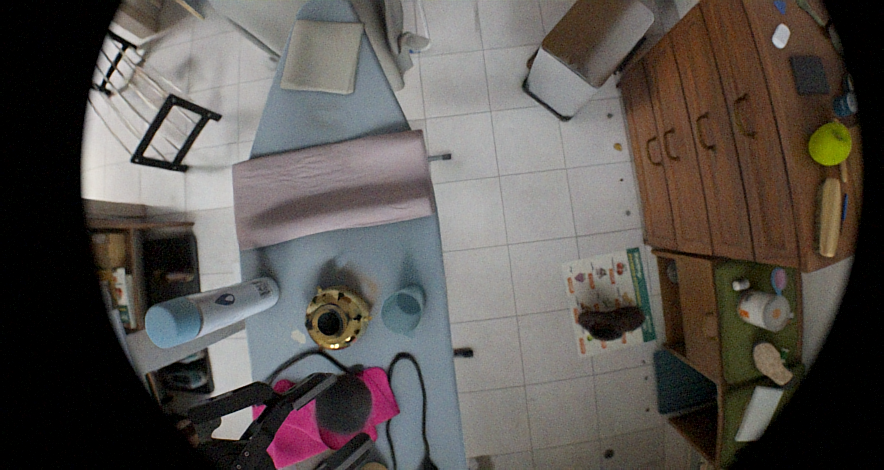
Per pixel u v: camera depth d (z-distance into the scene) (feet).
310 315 1.748
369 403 0.868
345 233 1.941
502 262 4.787
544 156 4.981
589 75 3.682
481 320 4.690
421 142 1.923
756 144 2.522
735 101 2.554
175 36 5.294
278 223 1.854
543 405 4.524
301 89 2.046
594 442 4.442
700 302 3.693
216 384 4.550
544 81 4.394
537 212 4.876
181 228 4.862
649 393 4.527
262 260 1.921
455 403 1.821
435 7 5.299
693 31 3.117
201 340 2.831
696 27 3.040
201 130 4.840
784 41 2.222
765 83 2.342
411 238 1.936
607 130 5.028
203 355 4.554
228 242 4.834
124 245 3.646
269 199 1.947
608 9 3.786
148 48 5.276
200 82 5.171
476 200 4.903
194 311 1.243
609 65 3.704
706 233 3.281
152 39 5.299
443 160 4.980
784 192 2.278
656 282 4.736
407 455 1.773
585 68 3.689
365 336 1.865
